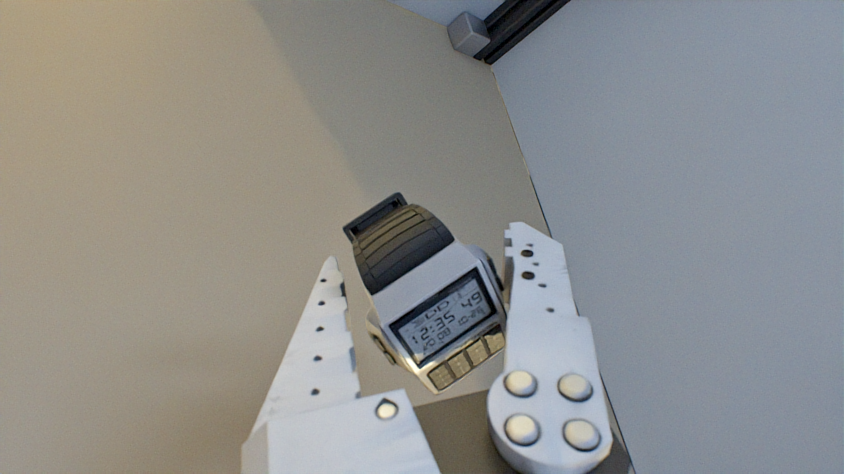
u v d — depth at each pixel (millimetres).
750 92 392
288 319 287
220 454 238
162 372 236
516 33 530
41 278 219
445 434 100
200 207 279
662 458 432
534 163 525
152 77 290
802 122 369
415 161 416
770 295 380
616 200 464
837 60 355
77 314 223
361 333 316
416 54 478
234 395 252
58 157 242
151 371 233
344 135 374
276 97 345
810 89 366
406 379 325
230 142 308
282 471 91
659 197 438
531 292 136
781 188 377
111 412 217
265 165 318
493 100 541
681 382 422
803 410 365
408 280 132
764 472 381
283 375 117
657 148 440
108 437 213
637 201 451
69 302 222
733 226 398
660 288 436
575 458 87
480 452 97
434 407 105
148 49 296
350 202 352
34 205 228
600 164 476
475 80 532
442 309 137
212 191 287
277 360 274
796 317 369
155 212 262
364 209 358
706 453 408
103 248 240
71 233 233
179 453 227
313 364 120
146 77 288
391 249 131
